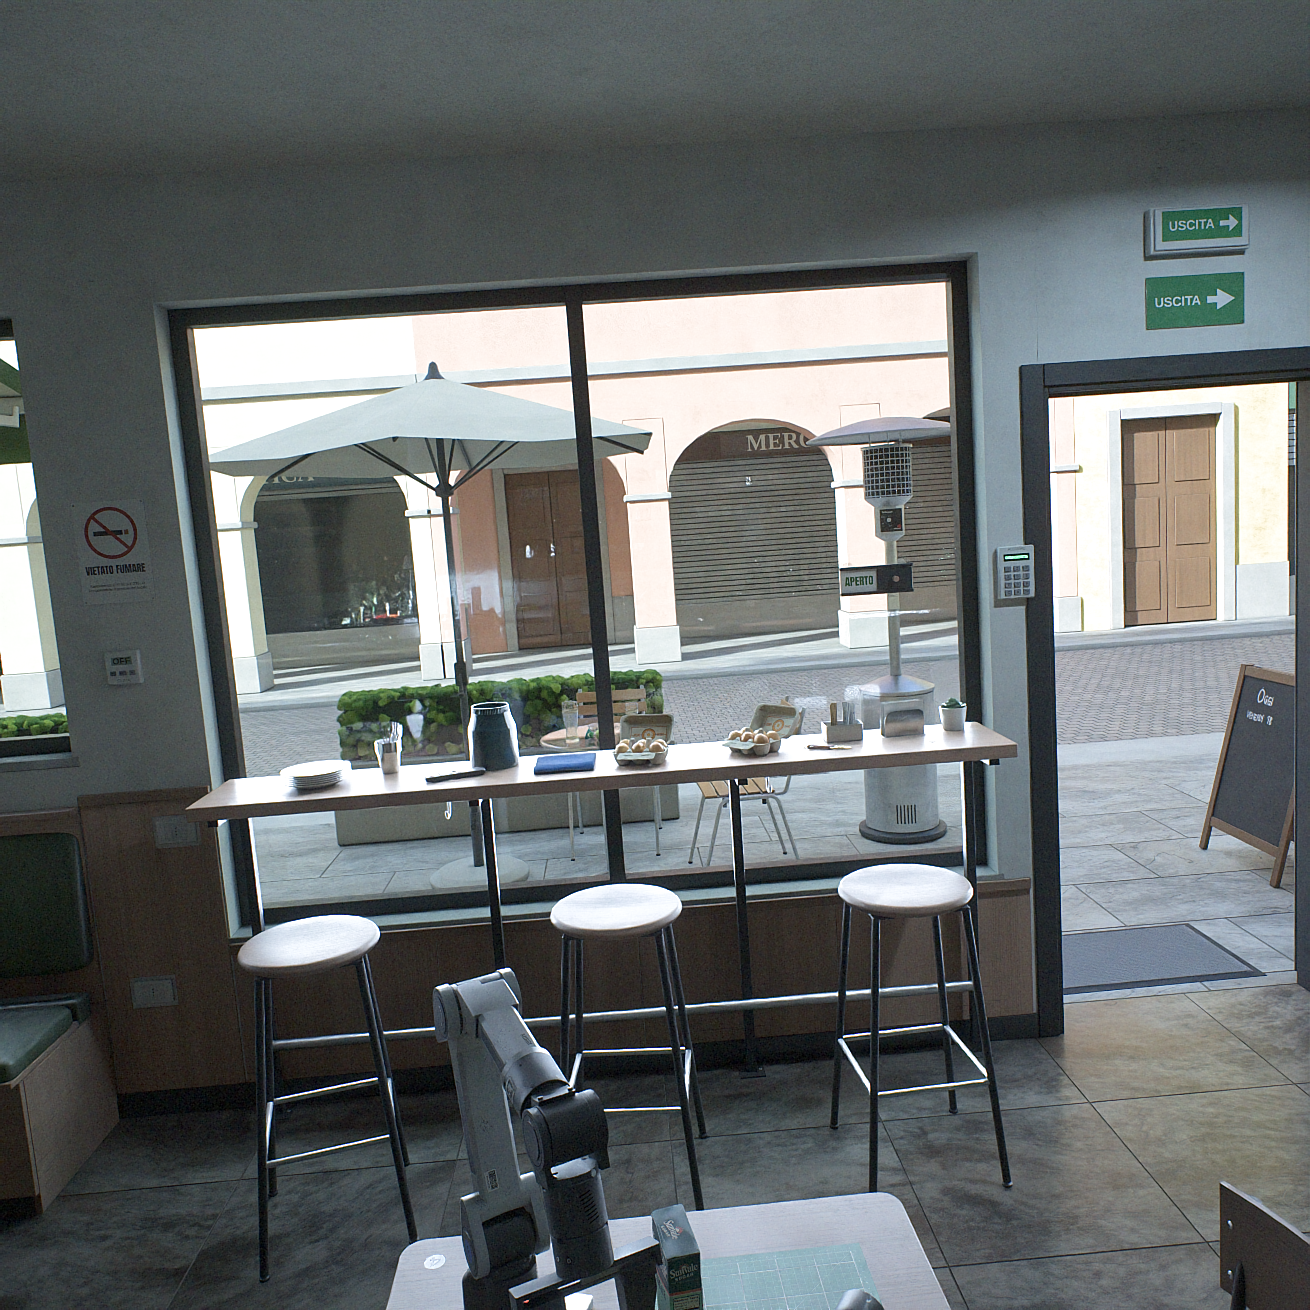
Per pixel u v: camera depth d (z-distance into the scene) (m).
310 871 5.745
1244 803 4.853
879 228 3.128
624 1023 3.373
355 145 2.913
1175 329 3.201
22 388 3.074
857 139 3.096
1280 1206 2.558
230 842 3.348
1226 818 4.966
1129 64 2.732
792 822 6.027
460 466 6.172
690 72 2.592
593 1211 1.025
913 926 3.378
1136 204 3.152
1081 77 2.795
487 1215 1.258
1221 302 3.192
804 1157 2.884
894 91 2.800
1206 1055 3.258
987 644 3.317
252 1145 3.131
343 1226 2.729
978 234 3.142
